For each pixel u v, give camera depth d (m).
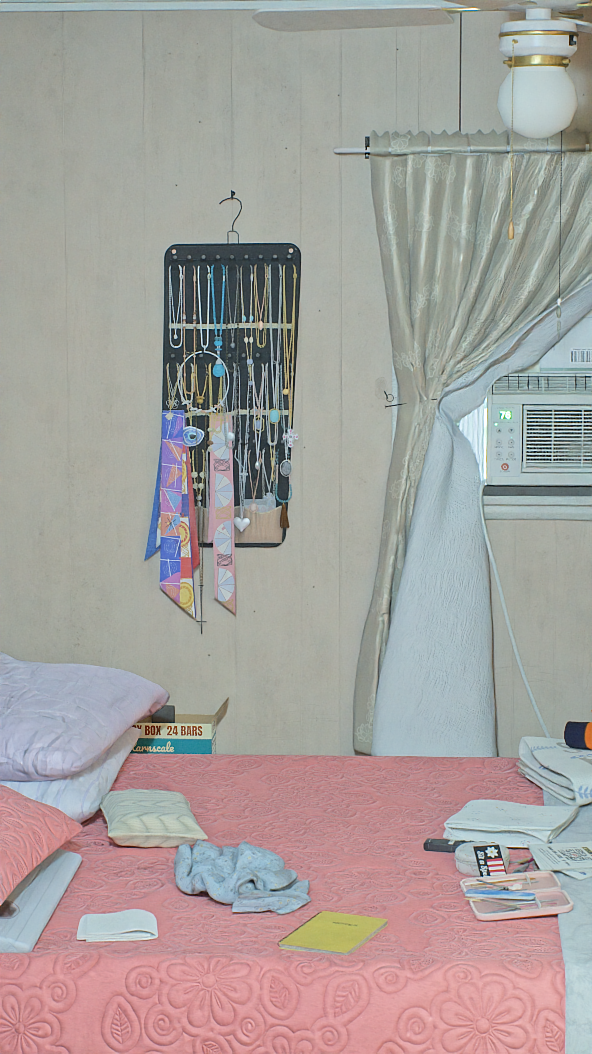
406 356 5.413
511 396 5.416
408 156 5.349
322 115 5.436
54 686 4.847
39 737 4.546
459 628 5.415
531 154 5.321
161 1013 3.746
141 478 5.591
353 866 4.364
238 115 5.449
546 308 5.403
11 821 4.107
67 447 5.592
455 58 5.396
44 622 5.659
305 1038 3.733
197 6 5.407
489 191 5.343
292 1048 3.736
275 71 5.428
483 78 5.398
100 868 4.355
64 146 5.489
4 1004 3.764
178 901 4.142
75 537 5.623
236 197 5.477
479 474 5.467
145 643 5.649
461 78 5.401
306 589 5.602
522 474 5.437
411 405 5.466
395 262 5.349
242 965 3.760
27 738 4.542
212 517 5.528
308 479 5.563
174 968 3.762
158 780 5.033
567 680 5.591
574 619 5.568
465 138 5.349
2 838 4.026
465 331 5.413
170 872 4.327
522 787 4.970
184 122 5.460
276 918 4.040
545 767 4.919
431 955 3.819
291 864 4.379
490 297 5.377
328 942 3.869
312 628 5.615
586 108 5.392
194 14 5.422
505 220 5.367
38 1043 3.758
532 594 5.566
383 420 5.530
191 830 4.474
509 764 5.145
